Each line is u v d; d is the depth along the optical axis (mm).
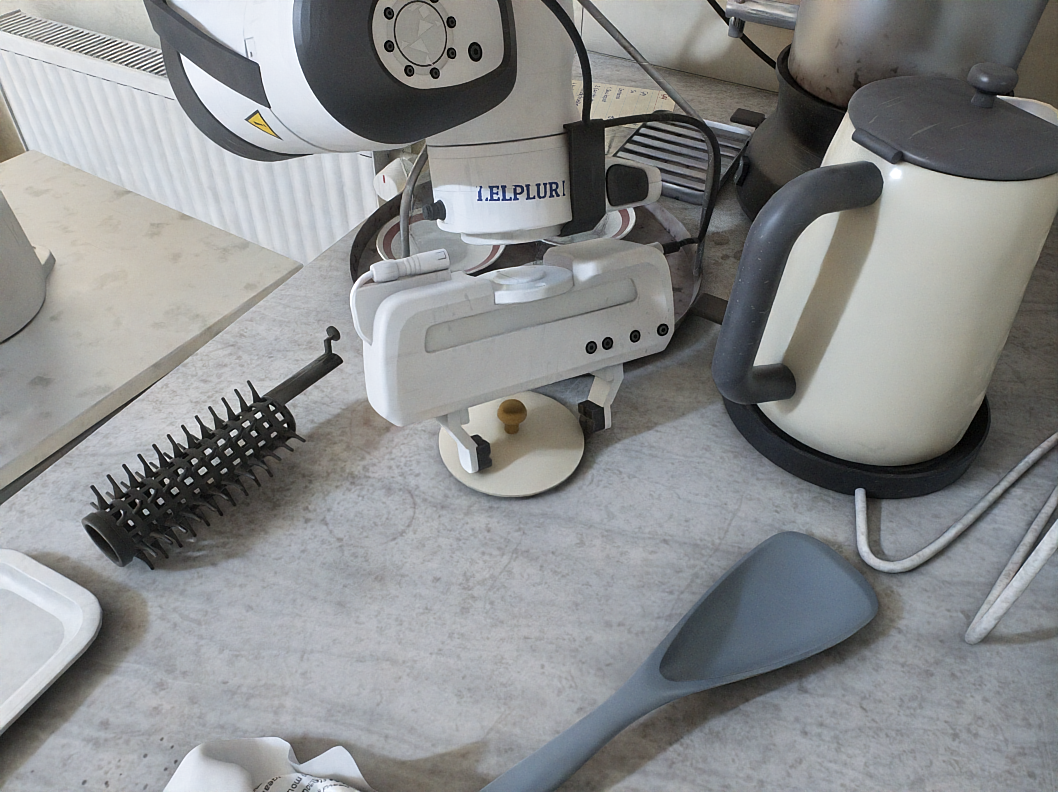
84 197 806
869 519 515
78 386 614
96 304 686
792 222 414
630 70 1010
